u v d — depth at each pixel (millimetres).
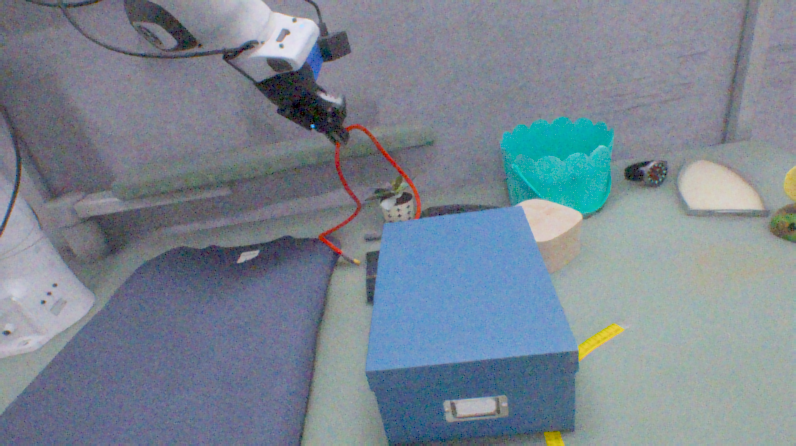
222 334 681
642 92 1022
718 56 995
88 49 936
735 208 808
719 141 1082
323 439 549
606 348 598
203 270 866
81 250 990
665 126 1060
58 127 1004
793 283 644
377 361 481
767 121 1065
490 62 979
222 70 964
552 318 493
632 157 1090
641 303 655
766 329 586
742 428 485
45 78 958
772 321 595
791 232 712
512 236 634
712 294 649
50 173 1049
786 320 593
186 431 565
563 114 1037
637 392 538
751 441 472
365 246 893
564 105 1028
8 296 758
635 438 492
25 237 766
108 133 1014
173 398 605
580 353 597
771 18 921
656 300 656
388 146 907
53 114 991
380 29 941
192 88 978
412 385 480
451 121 1033
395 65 974
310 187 1090
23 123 997
